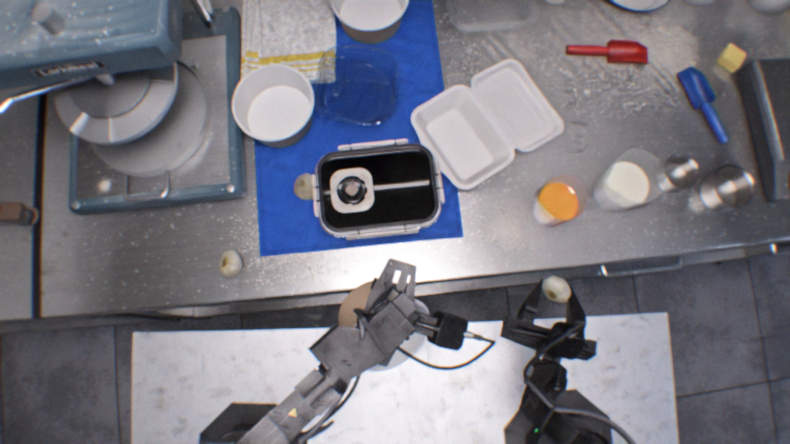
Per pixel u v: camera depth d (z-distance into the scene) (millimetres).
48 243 1046
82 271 1036
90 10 720
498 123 1051
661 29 1142
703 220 1062
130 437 1826
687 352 1891
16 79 751
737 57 1098
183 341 1067
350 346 662
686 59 1129
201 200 1043
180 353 1062
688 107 1108
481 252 1048
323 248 1046
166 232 1052
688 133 1097
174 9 763
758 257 1958
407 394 1051
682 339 1900
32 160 1079
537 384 851
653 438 1034
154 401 1044
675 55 1131
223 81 1060
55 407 1841
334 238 1050
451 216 1059
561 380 840
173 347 1064
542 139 1064
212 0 1149
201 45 1075
